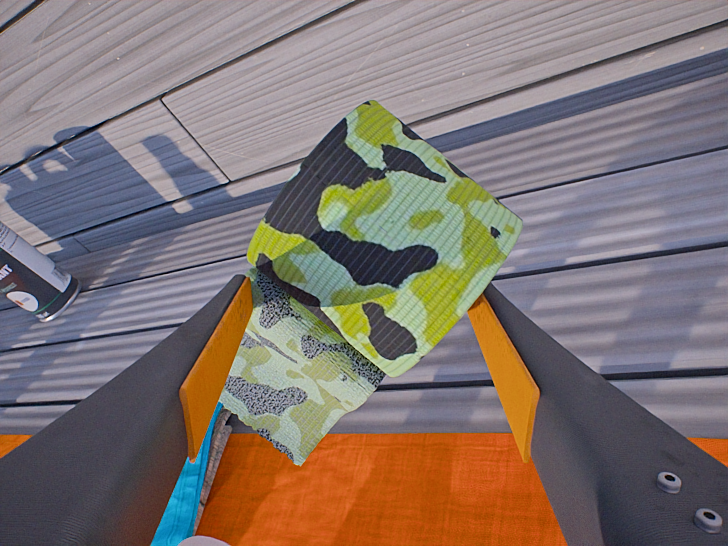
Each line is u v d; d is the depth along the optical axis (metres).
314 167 0.122
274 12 0.474
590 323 0.302
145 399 0.090
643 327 0.285
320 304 0.135
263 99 0.550
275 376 0.177
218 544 0.251
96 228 0.805
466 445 0.291
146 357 0.104
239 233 0.573
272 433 0.177
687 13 0.401
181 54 0.530
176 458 0.093
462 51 0.463
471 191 0.133
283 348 0.160
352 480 0.312
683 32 0.412
